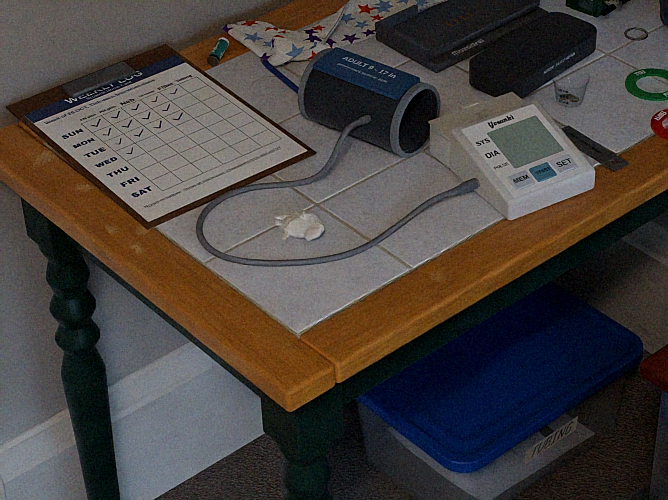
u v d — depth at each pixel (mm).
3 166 1921
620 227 1968
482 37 2094
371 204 1838
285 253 1772
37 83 2043
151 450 2474
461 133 1844
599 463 2563
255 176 1882
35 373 2269
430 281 1727
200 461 2562
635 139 1924
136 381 2395
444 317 1713
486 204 1832
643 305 2725
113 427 2386
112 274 1944
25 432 2304
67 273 2048
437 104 1914
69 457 2362
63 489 2385
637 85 2017
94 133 1960
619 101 1990
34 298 2204
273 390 1619
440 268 1744
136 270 1758
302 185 1871
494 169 1816
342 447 2607
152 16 2116
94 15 2053
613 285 2763
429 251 1768
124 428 2411
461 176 1861
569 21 2083
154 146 1935
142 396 2407
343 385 1746
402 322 1677
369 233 1796
